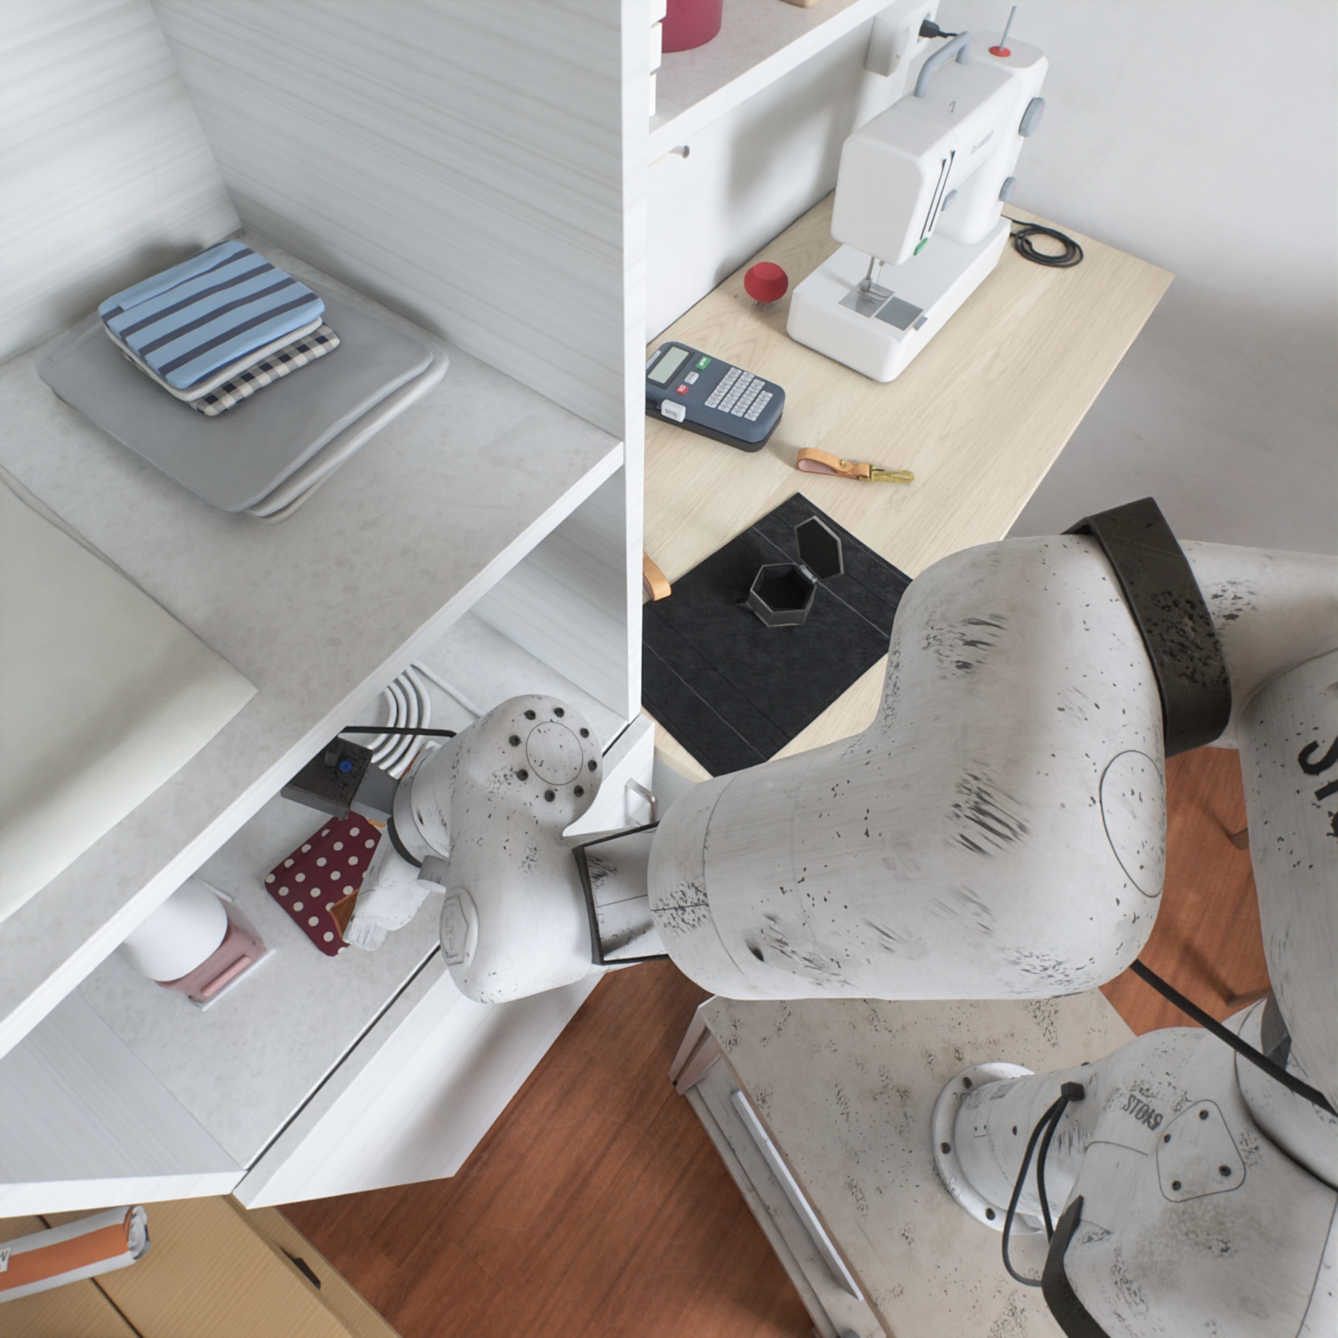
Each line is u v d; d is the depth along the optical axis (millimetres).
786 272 1247
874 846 218
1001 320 1211
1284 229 1206
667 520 987
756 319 1186
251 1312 823
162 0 437
